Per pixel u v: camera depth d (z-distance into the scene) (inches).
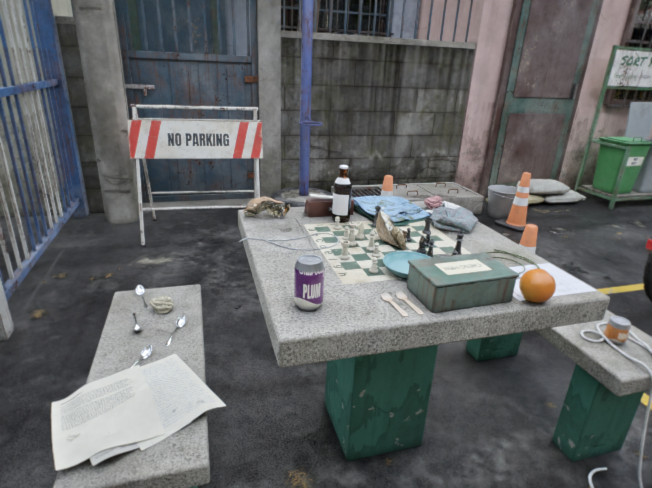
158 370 46.95
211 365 74.42
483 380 73.84
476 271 40.15
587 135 185.57
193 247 120.05
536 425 64.95
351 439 56.06
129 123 114.09
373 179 165.45
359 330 35.80
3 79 88.89
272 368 74.38
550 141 178.12
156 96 136.11
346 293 41.30
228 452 58.16
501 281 39.70
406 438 58.96
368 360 51.76
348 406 55.02
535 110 170.95
